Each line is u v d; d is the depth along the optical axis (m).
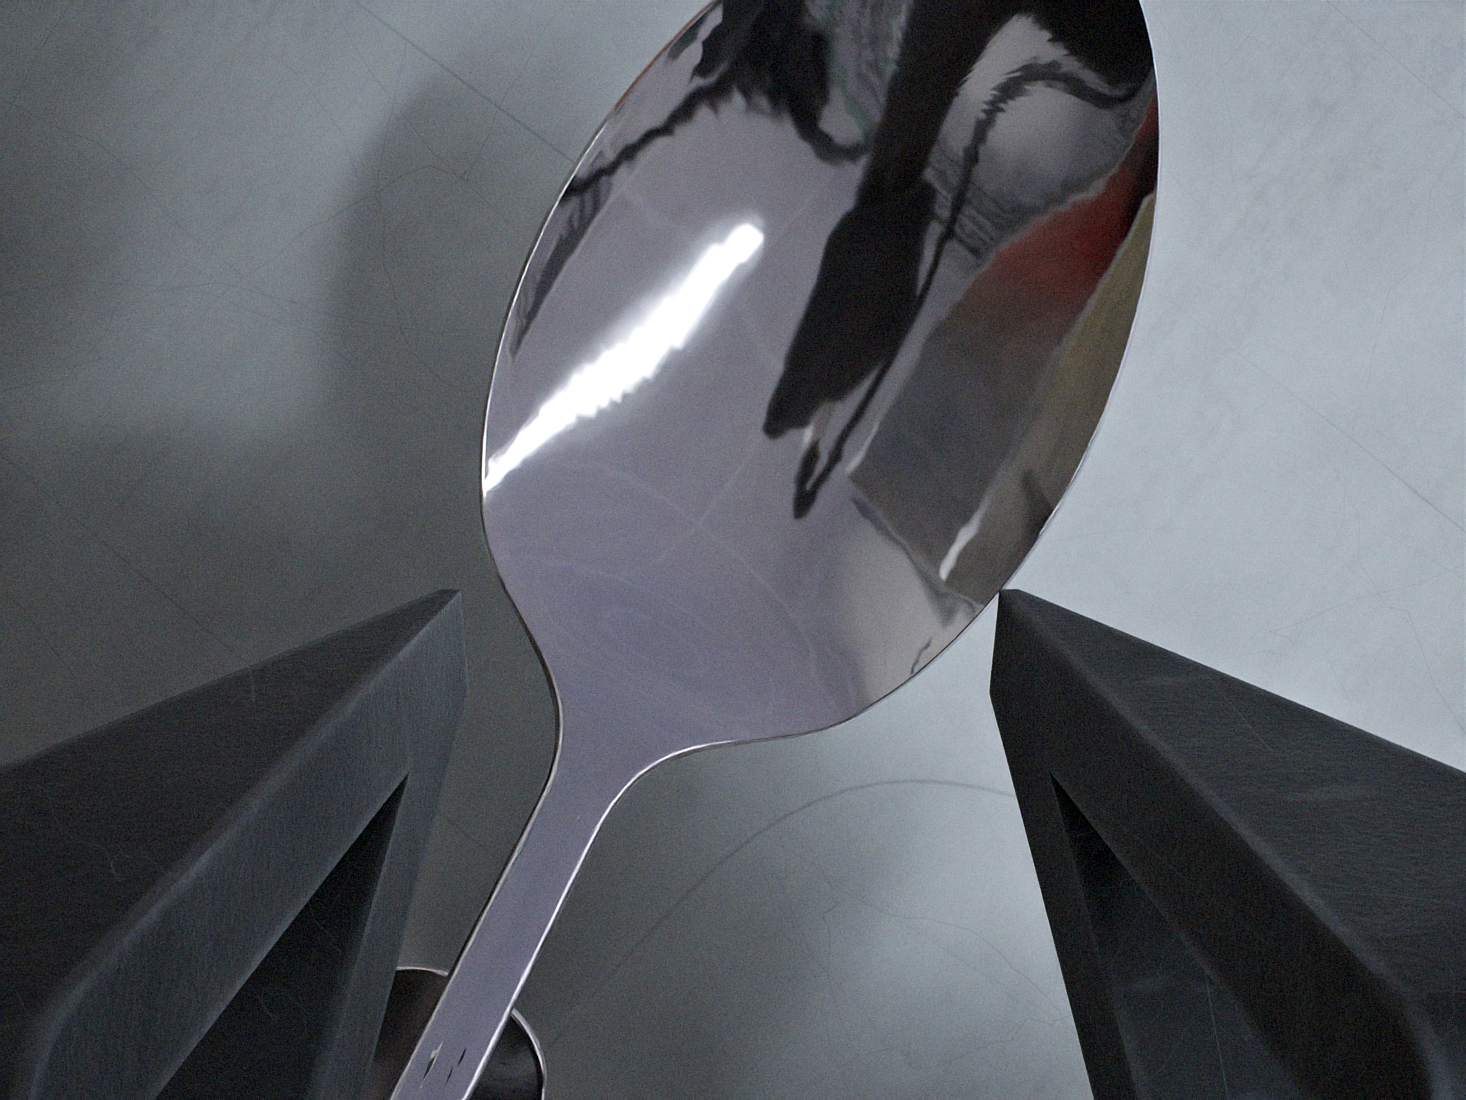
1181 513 0.218
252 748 0.105
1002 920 0.215
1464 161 0.222
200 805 0.096
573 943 0.211
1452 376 0.221
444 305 0.212
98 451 0.208
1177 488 0.218
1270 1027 0.089
